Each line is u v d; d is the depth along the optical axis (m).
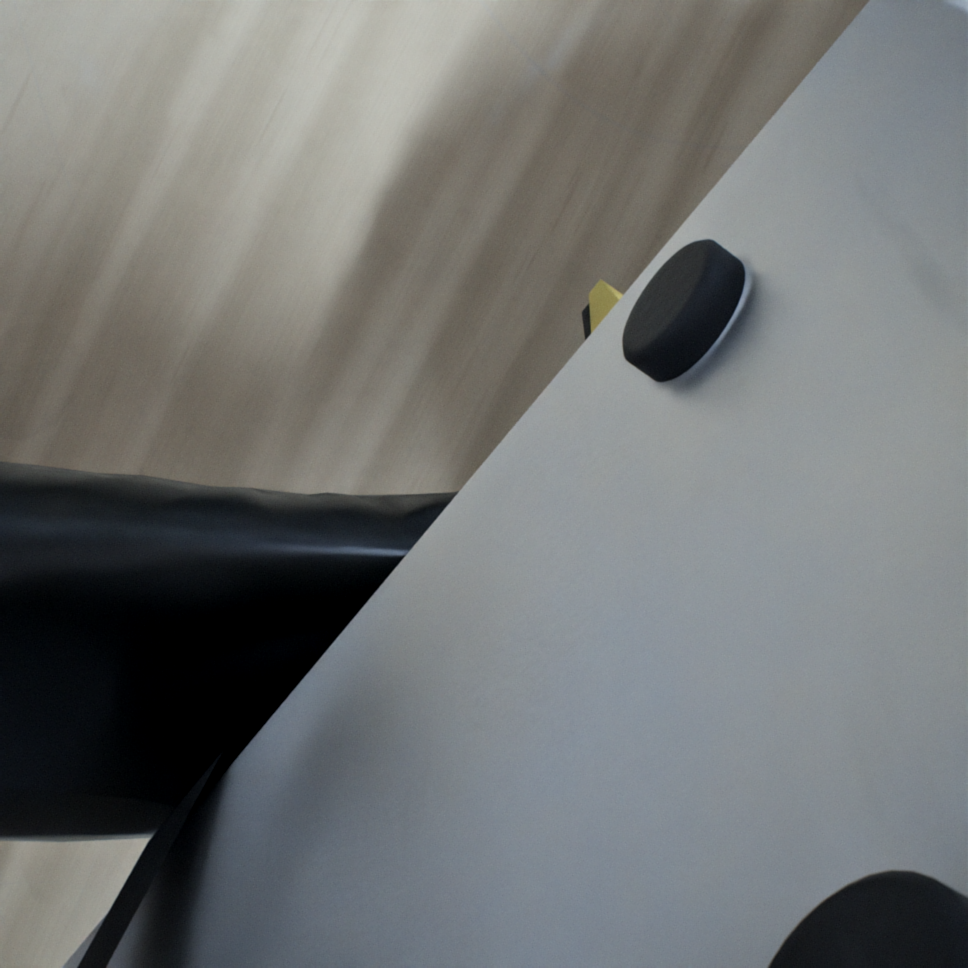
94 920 0.232
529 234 0.211
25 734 0.089
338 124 0.210
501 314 0.213
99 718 0.090
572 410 0.058
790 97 0.056
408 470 0.217
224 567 0.089
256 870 0.062
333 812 0.057
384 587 0.069
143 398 0.218
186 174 0.212
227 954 0.059
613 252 0.210
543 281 0.211
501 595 0.054
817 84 0.053
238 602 0.090
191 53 0.210
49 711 0.089
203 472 0.219
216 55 0.209
